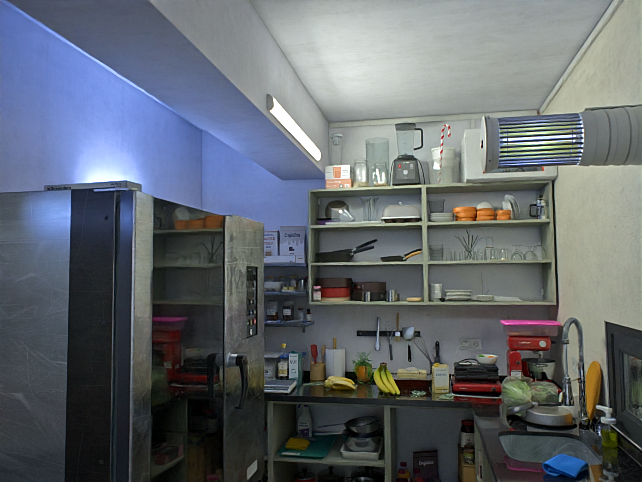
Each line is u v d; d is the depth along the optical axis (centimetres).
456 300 373.9
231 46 213.4
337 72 322.3
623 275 238.6
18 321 145.0
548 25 263.8
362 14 251.0
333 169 394.4
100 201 141.9
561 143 182.7
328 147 424.6
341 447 357.4
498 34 273.2
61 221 144.2
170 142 391.1
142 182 351.1
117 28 166.1
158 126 373.9
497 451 236.9
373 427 355.9
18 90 245.2
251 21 239.3
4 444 143.5
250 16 238.0
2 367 145.2
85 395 139.2
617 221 244.6
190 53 185.1
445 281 401.9
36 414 142.0
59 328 142.2
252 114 255.5
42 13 156.3
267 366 398.5
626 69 229.7
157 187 370.6
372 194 408.9
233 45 215.7
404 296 406.9
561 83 331.3
